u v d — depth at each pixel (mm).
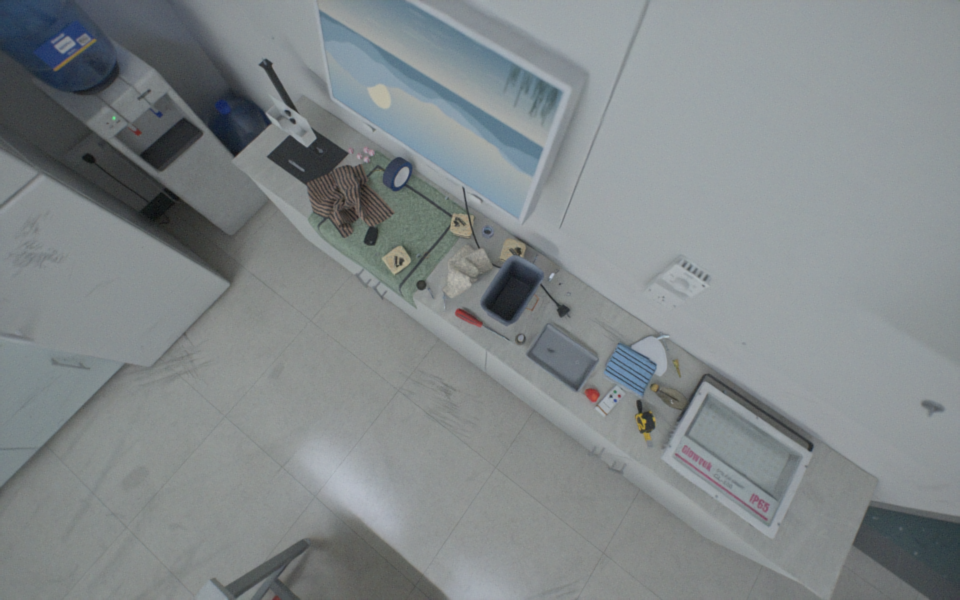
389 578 1917
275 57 1625
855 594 1911
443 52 803
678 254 965
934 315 678
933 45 431
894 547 1969
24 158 1308
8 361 1642
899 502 1354
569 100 723
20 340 1478
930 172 522
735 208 757
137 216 2025
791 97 553
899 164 537
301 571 1923
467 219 1529
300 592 1898
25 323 1520
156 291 1910
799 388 1187
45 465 2050
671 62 616
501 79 768
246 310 2291
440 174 1447
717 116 638
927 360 760
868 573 1936
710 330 1236
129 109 1602
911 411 897
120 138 1739
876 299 724
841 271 723
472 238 1556
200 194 2071
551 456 2078
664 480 1312
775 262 800
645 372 1400
